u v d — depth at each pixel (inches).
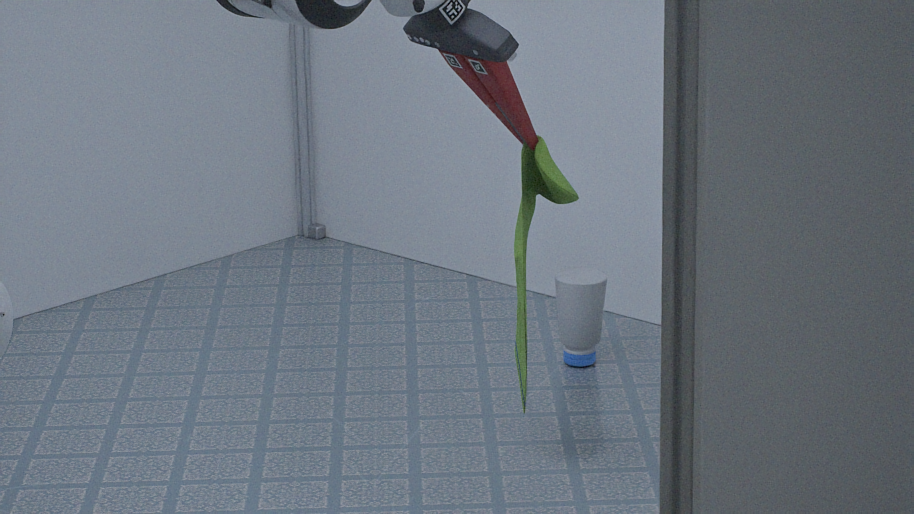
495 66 85.67
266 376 103.96
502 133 114.25
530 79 112.07
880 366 45.36
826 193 42.70
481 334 109.07
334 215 124.59
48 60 111.14
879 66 43.20
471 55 85.21
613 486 90.84
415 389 101.95
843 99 42.51
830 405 44.26
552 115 111.60
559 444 95.27
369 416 98.82
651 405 99.47
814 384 43.68
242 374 104.28
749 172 40.71
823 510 44.81
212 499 90.34
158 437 96.91
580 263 112.57
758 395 42.32
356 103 121.27
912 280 45.63
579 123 110.48
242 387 102.63
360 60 120.28
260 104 122.02
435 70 116.54
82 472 93.31
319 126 123.76
